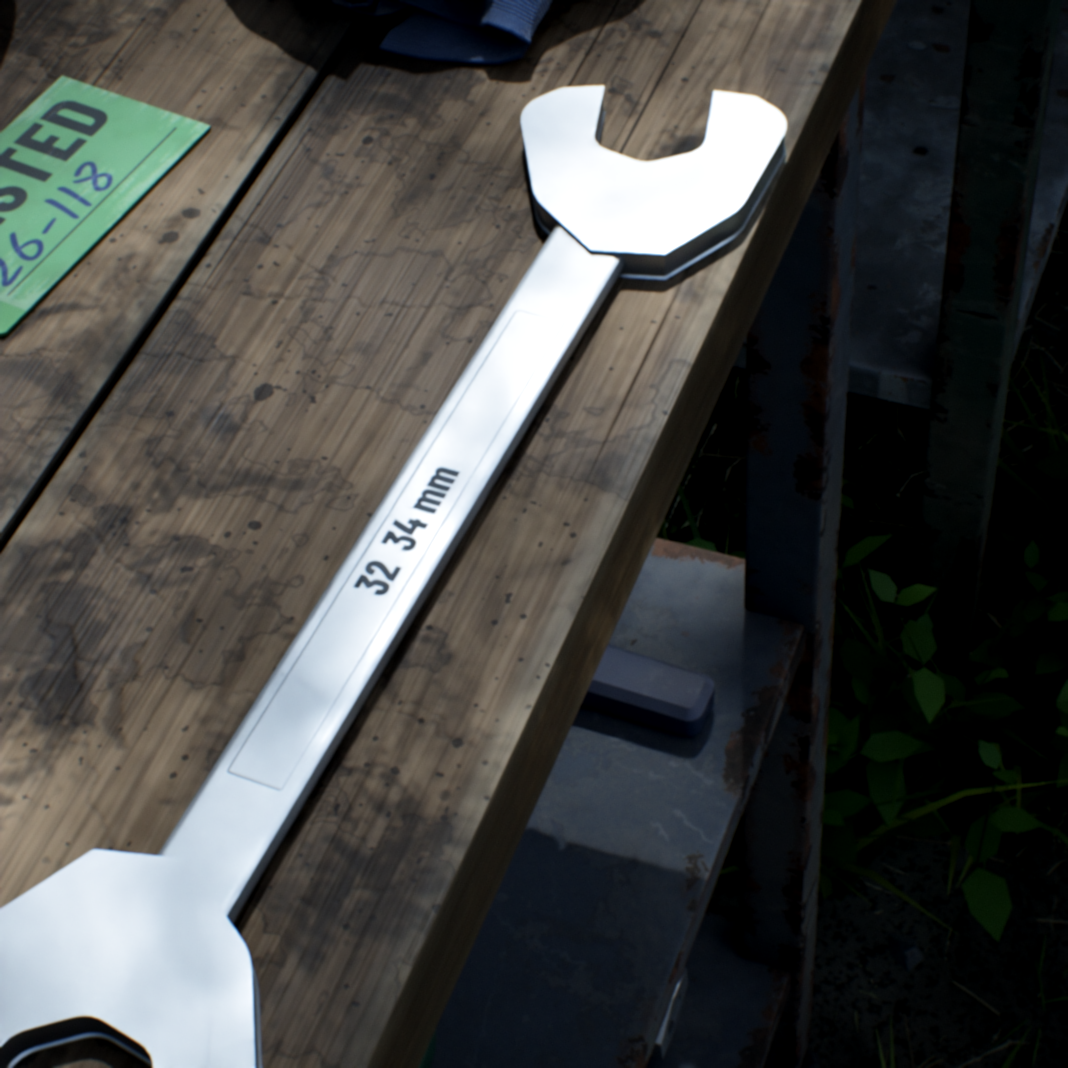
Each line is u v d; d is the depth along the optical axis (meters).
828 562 0.986
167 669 0.517
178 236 0.617
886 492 1.653
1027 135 1.168
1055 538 1.537
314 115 0.647
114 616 0.529
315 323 0.590
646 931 0.905
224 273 0.605
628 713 0.966
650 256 0.586
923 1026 1.369
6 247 0.617
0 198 0.631
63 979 0.455
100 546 0.544
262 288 0.600
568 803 0.948
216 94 0.657
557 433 0.557
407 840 0.482
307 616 0.525
